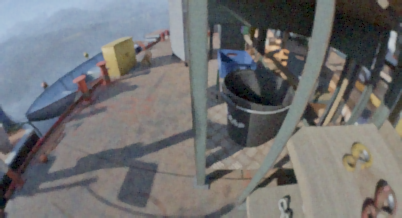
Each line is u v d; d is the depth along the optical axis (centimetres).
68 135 88.5
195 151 46.1
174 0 158.4
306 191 15.5
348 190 12.4
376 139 18.0
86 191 55.3
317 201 13.3
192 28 24.0
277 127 69.0
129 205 54.0
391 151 12.3
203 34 24.5
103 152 79.4
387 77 75.5
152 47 300.6
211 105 86.5
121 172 69.1
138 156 79.1
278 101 59.2
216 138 65.6
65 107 163.0
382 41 15.5
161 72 179.0
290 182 60.3
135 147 84.4
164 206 55.5
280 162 52.0
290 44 358.1
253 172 69.0
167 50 268.6
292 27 50.5
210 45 146.0
